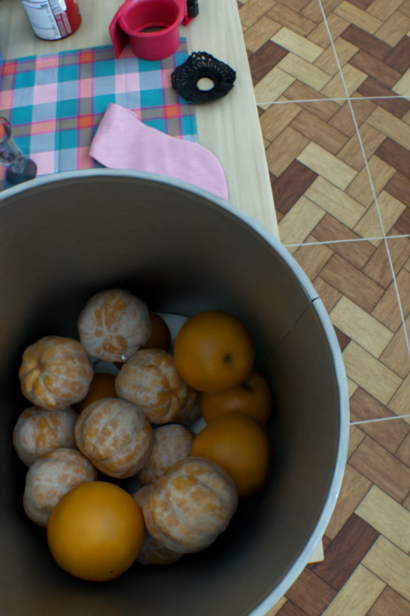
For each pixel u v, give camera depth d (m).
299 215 1.549
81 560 0.287
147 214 0.298
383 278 1.482
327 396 0.243
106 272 0.401
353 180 1.584
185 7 0.651
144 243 0.346
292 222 1.543
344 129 1.645
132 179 0.257
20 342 0.406
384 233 1.526
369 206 1.555
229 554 0.314
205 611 0.232
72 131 0.626
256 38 1.776
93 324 0.403
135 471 0.369
